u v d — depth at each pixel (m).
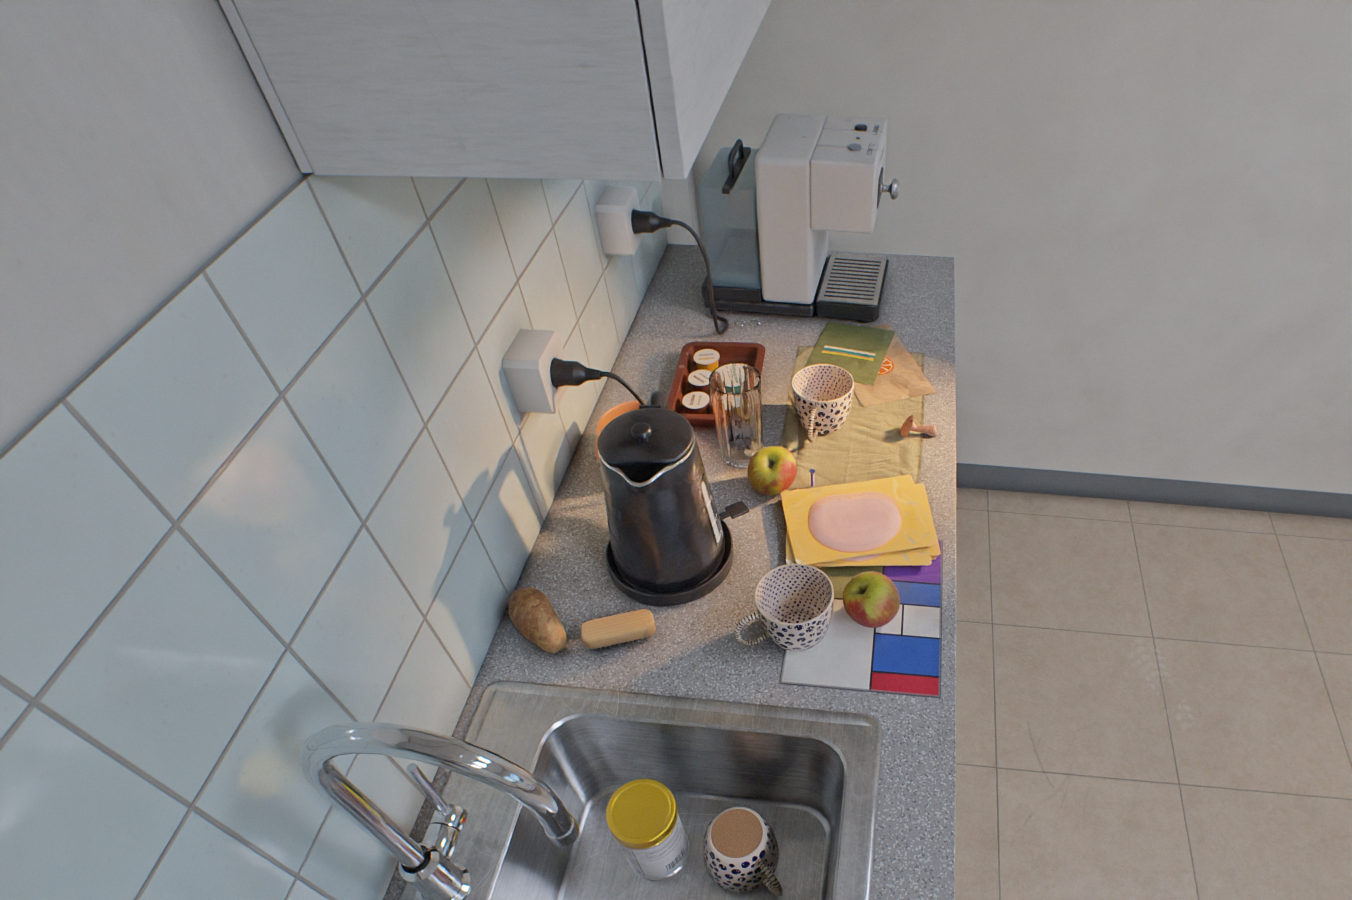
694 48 0.595
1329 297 1.876
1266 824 1.826
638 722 0.969
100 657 0.495
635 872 1.023
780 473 1.150
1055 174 1.735
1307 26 1.459
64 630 0.470
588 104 0.567
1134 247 1.843
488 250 0.934
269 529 0.631
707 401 1.289
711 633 1.044
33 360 0.443
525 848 0.914
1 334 0.425
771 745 0.973
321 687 0.711
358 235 0.703
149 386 0.512
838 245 1.929
